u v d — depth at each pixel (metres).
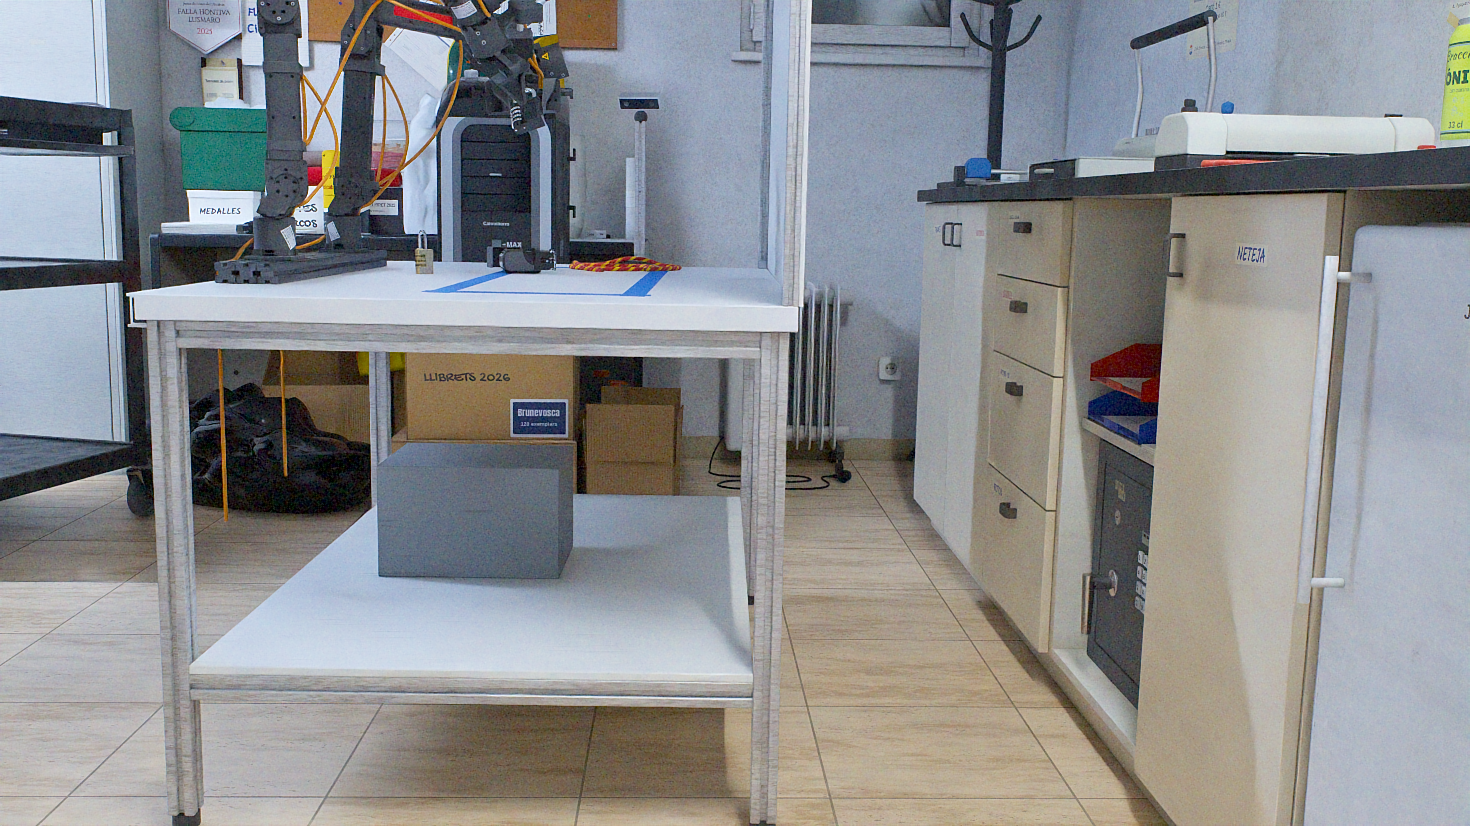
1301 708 1.404
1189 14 3.250
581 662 1.795
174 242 3.825
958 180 3.228
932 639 2.651
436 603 2.047
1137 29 3.624
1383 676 1.234
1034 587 2.387
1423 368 1.175
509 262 2.352
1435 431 1.155
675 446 3.360
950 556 3.299
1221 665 1.565
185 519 1.733
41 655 2.452
